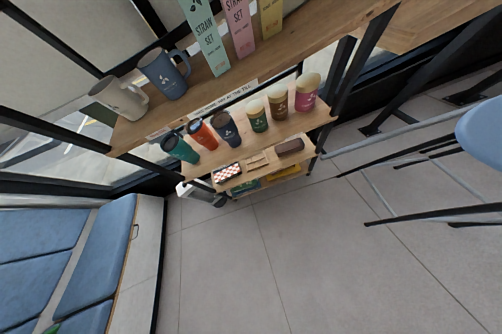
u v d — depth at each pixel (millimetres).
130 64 457
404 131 859
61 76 500
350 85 402
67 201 1135
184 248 1275
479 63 1068
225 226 1225
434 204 880
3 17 403
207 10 264
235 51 351
